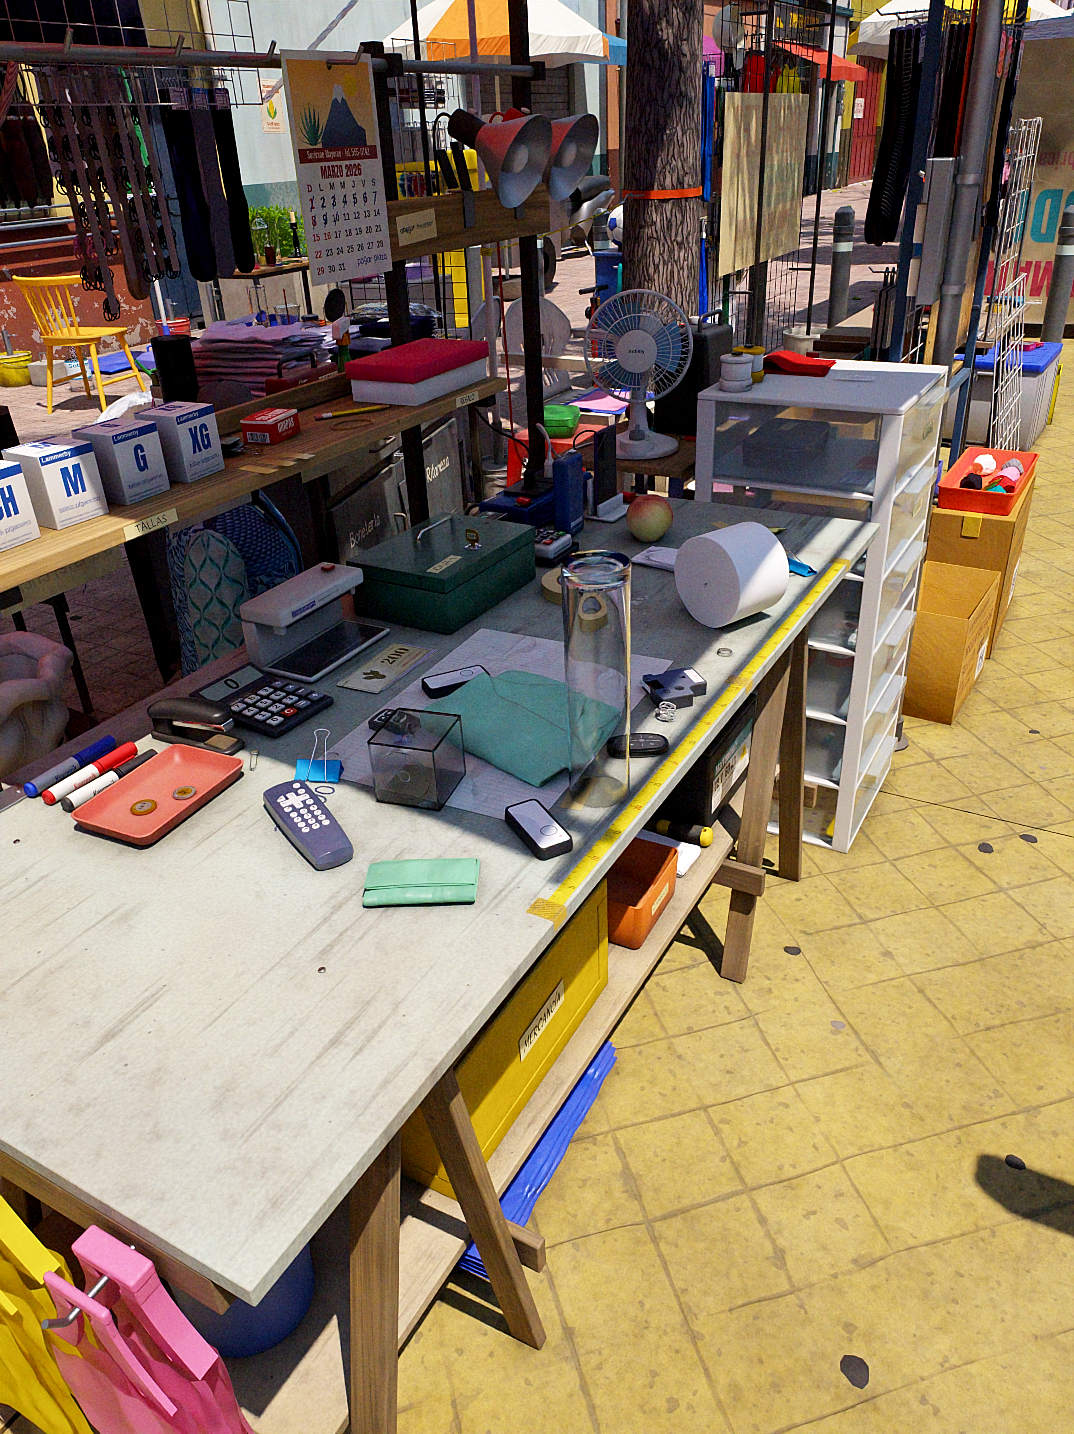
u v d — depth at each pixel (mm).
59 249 7827
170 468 1179
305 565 2708
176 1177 733
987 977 1923
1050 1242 1467
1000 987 1899
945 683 2675
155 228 3465
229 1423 834
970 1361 1331
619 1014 1531
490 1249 1194
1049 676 2932
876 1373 1323
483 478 4139
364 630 1517
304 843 1044
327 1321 1140
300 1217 702
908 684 2731
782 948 2014
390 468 2972
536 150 1640
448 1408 1309
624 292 2002
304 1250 1119
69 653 2064
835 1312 1394
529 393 2033
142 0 7975
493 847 1058
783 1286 1428
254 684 1366
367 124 1414
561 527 1830
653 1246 1488
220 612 2008
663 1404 1302
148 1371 760
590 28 8657
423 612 1513
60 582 1212
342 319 2738
